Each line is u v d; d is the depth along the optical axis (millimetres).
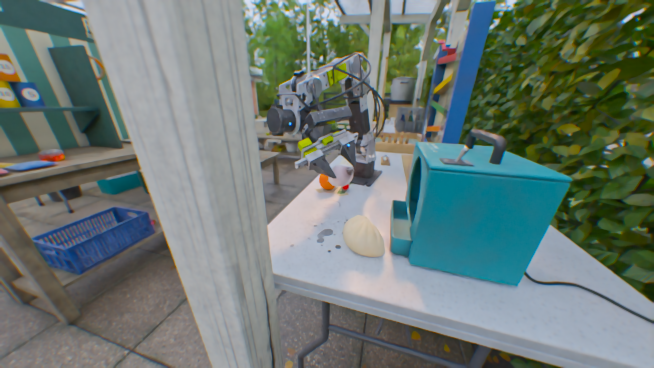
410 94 3280
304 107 549
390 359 897
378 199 697
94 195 2370
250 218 282
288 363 875
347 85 671
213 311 299
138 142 212
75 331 983
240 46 225
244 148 252
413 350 601
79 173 989
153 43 165
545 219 307
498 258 349
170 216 244
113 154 1125
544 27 970
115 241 1205
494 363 886
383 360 893
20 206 2102
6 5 984
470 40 608
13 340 942
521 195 304
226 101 215
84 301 1129
